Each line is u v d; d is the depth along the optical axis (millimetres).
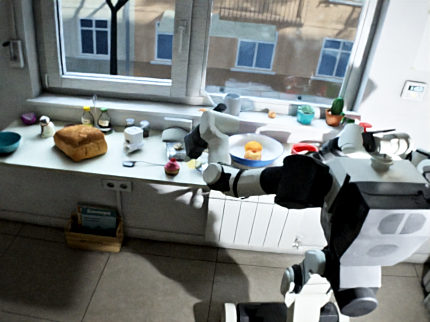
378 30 1689
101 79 1977
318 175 1095
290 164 1072
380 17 1674
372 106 1864
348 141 1361
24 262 2245
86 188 2321
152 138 1953
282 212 2148
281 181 1066
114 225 2399
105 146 1769
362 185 1011
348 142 1358
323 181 1080
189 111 1977
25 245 2366
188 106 2027
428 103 1826
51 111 2017
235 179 1190
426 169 1131
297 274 1564
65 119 2041
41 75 2003
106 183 2262
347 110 1996
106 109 1897
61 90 2049
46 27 1821
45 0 1739
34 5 1775
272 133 1999
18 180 2332
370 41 1770
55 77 1983
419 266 2465
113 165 1724
